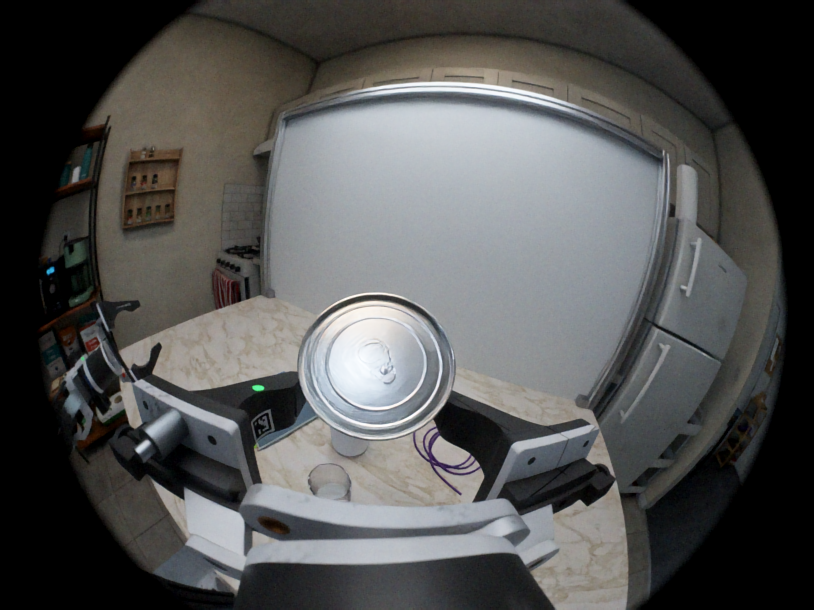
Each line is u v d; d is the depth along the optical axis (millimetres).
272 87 1009
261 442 346
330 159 714
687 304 371
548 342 640
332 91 959
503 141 510
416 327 126
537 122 449
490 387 689
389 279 776
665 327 436
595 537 185
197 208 1019
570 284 567
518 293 636
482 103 483
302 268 910
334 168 720
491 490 53
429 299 745
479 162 558
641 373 506
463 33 746
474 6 429
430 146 589
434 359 116
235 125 963
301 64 1056
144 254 722
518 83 627
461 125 534
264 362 587
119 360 124
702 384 347
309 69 1161
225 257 1238
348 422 92
